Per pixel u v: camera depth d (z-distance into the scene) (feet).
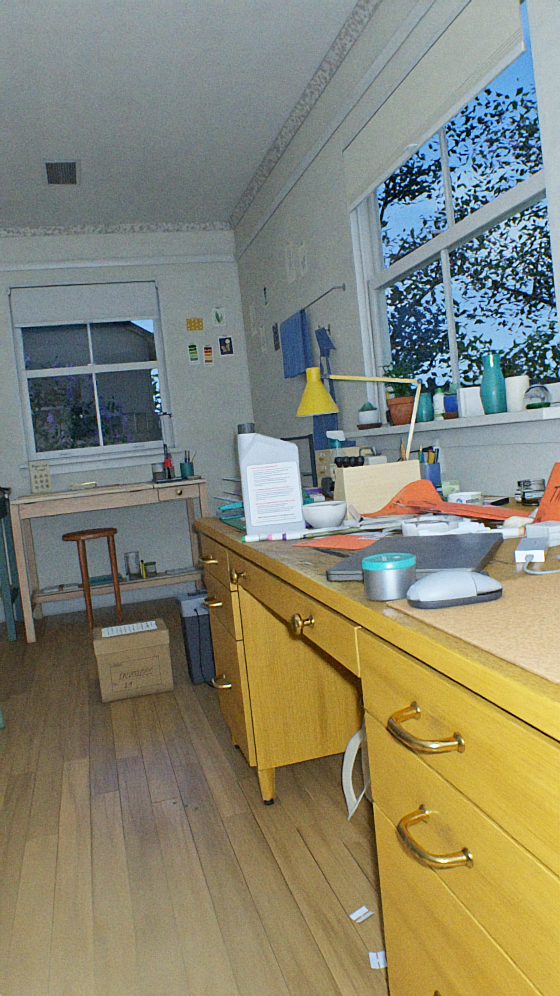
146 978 4.202
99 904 4.987
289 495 5.370
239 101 10.248
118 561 15.536
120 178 12.660
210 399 15.934
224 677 6.889
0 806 6.626
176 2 7.741
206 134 11.241
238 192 14.027
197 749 7.540
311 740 6.253
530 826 1.914
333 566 3.544
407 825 2.533
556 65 5.283
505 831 2.071
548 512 4.359
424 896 2.693
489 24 5.950
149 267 15.461
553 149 5.455
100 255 15.176
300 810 6.056
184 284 15.678
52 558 15.163
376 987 3.954
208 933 4.572
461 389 6.759
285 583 4.262
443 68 6.747
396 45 7.596
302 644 6.195
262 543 5.019
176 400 15.734
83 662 11.299
